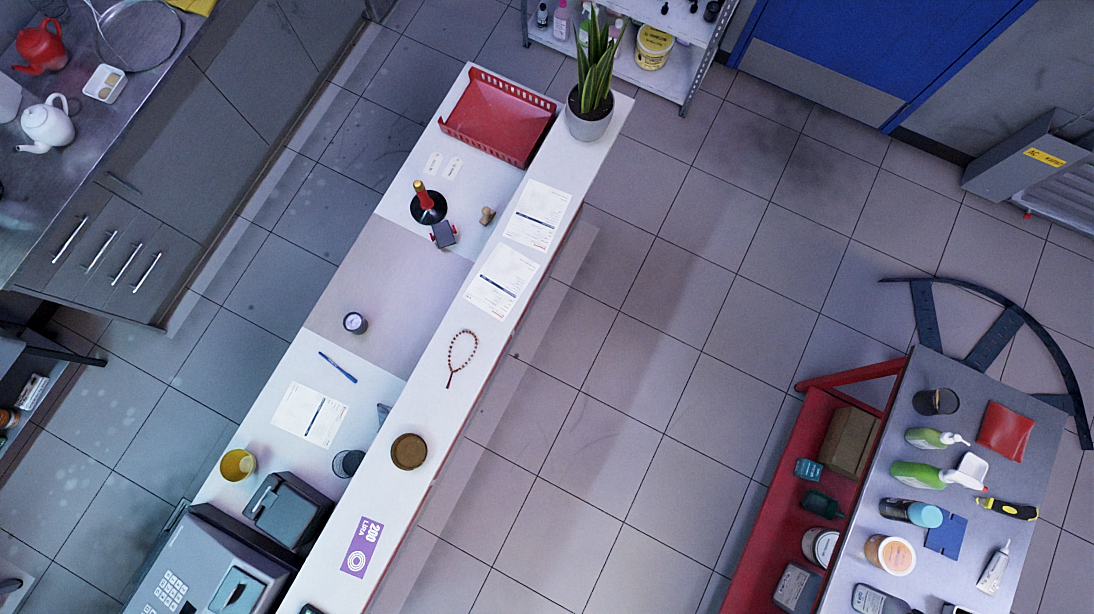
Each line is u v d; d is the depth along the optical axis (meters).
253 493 1.712
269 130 2.776
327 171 2.966
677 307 2.787
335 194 2.935
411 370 1.796
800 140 2.994
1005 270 2.823
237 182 2.738
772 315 2.775
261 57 2.514
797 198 2.918
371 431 1.753
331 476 1.723
